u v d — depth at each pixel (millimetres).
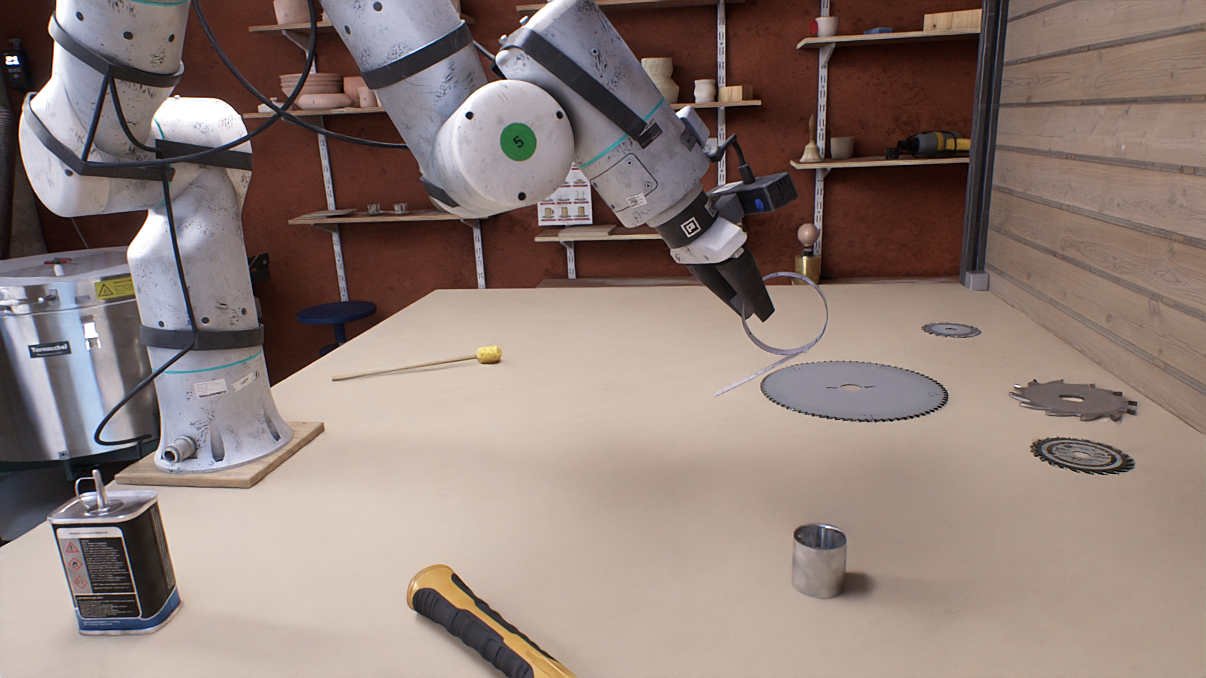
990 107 1616
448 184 680
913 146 2681
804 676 553
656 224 702
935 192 2843
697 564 698
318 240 3215
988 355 1241
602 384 1189
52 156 764
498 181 612
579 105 635
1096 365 1171
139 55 724
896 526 746
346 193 3143
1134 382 1072
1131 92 1079
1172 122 980
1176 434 919
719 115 2853
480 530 774
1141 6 1053
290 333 3352
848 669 558
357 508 831
